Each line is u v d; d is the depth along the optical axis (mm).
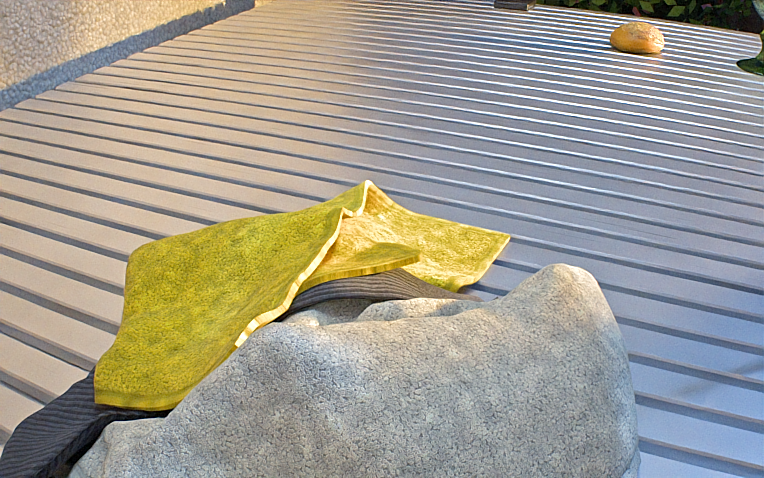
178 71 884
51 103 794
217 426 280
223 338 358
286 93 794
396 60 901
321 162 628
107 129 712
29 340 419
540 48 952
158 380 345
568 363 305
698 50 963
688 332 413
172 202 565
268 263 413
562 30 1043
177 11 1221
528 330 317
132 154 652
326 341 282
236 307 389
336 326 293
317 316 351
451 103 757
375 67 878
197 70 883
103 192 584
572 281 349
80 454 330
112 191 585
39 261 494
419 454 261
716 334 408
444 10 1158
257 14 1157
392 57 913
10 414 352
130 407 338
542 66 878
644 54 935
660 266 475
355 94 790
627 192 572
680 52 950
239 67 888
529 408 284
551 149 650
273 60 912
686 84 824
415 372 282
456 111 736
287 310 353
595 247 497
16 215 550
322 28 1058
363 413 266
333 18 1115
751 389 374
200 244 433
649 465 322
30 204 582
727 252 489
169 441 281
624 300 441
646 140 674
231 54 944
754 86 826
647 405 369
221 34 1044
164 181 599
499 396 285
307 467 269
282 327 282
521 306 329
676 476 315
